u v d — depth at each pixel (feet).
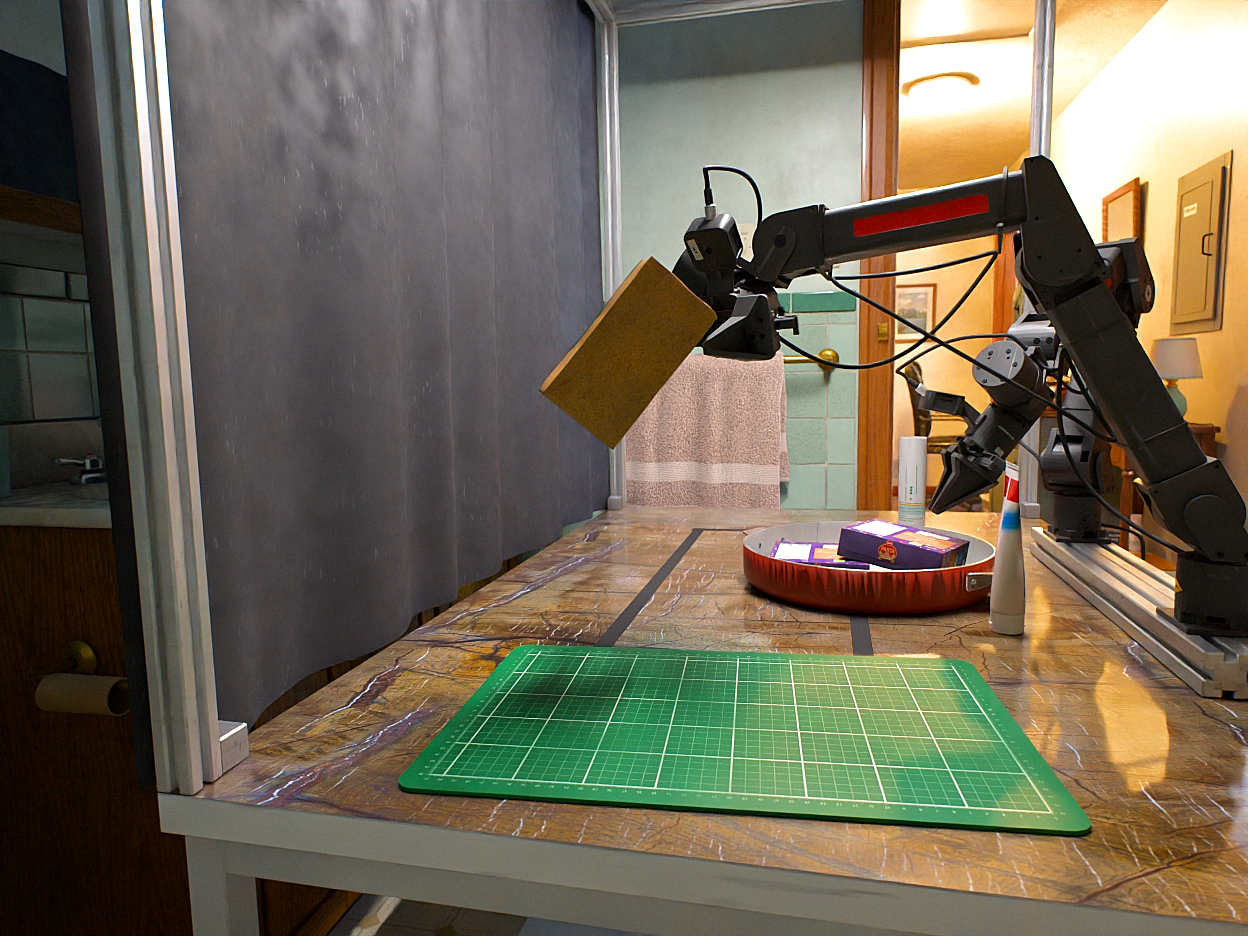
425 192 3.125
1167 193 10.423
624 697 2.290
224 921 1.861
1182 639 2.358
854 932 1.515
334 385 2.589
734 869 1.522
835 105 6.069
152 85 1.689
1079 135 13.877
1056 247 2.362
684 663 2.554
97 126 1.715
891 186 6.014
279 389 2.376
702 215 6.375
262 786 1.841
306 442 2.509
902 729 2.051
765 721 2.113
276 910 3.830
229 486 2.062
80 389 4.528
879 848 1.556
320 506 2.565
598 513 6.819
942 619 2.998
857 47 5.990
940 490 3.445
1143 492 2.533
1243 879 1.441
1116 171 12.177
